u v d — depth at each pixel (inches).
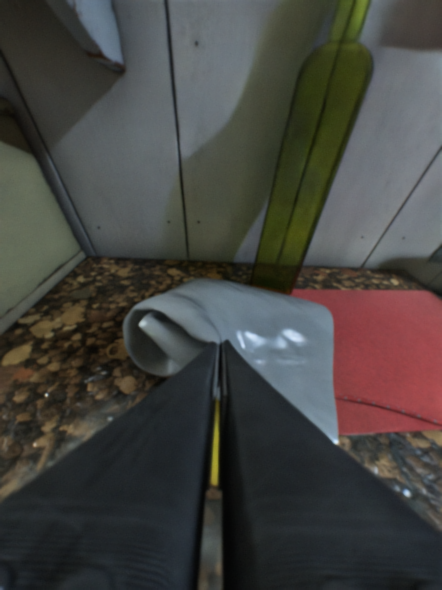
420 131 9.19
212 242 13.12
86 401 6.43
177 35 7.21
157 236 12.80
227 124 8.95
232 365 2.45
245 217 11.96
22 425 5.83
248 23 7.04
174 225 12.29
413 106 8.59
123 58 7.51
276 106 8.55
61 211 11.13
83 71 7.81
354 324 9.64
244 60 7.64
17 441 5.53
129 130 9.08
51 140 9.31
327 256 13.98
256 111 8.66
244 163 10.01
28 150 9.10
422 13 6.93
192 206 11.48
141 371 7.33
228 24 7.05
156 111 8.64
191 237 12.86
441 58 7.65
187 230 12.51
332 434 4.14
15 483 4.90
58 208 10.92
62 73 7.84
